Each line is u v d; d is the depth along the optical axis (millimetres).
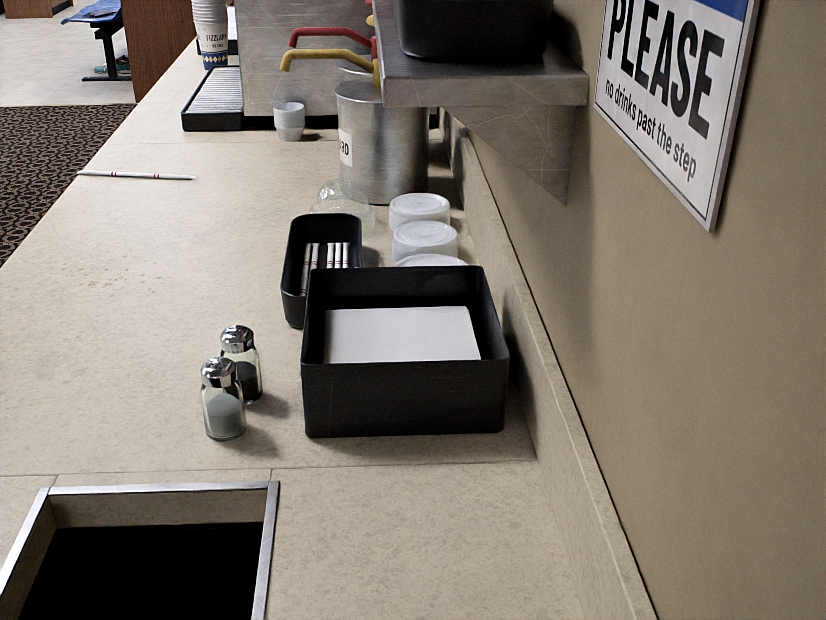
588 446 642
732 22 371
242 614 957
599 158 609
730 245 393
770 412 357
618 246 569
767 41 350
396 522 705
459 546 681
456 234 1143
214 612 952
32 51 6305
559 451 687
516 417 837
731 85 375
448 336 888
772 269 352
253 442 797
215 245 1189
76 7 8076
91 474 753
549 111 670
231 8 2700
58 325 987
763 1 353
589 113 633
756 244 367
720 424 409
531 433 804
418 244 1112
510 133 677
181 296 1054
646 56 486
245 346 820
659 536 499
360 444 797
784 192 340
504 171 1020
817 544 320
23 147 4267
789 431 341
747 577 381
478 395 787
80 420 824
